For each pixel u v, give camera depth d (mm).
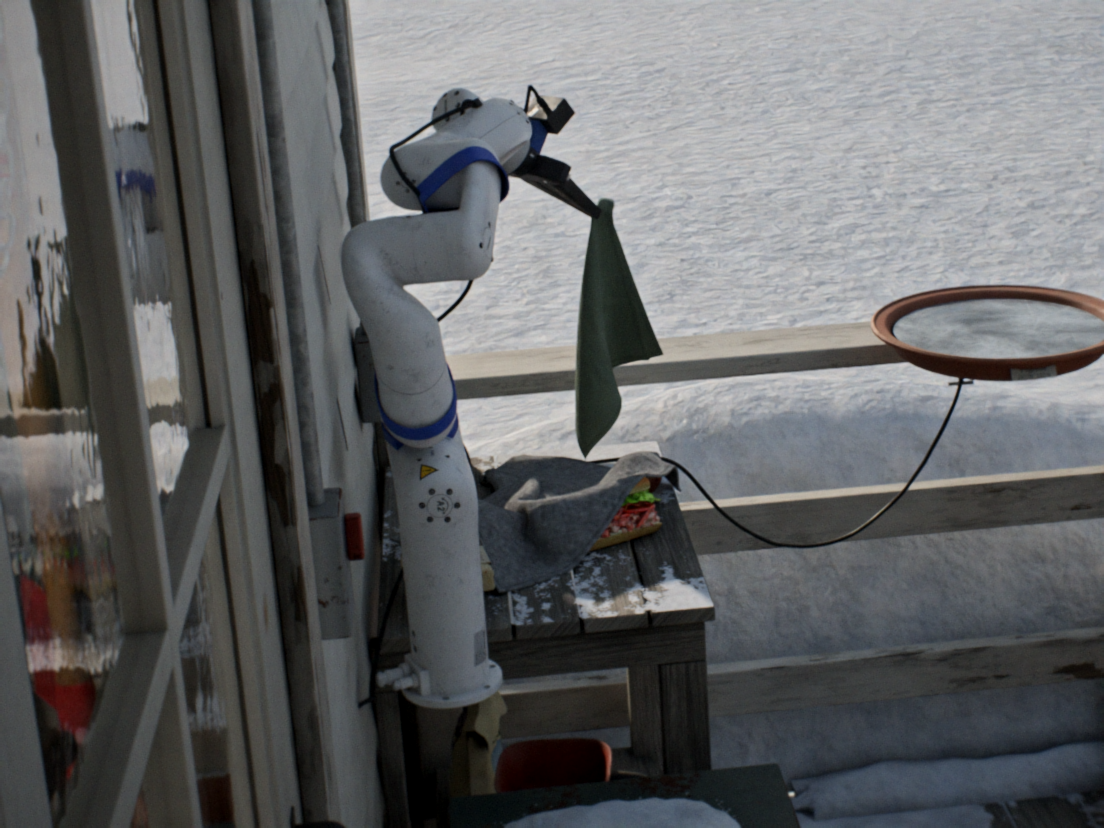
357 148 3045
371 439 3086
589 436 2911
